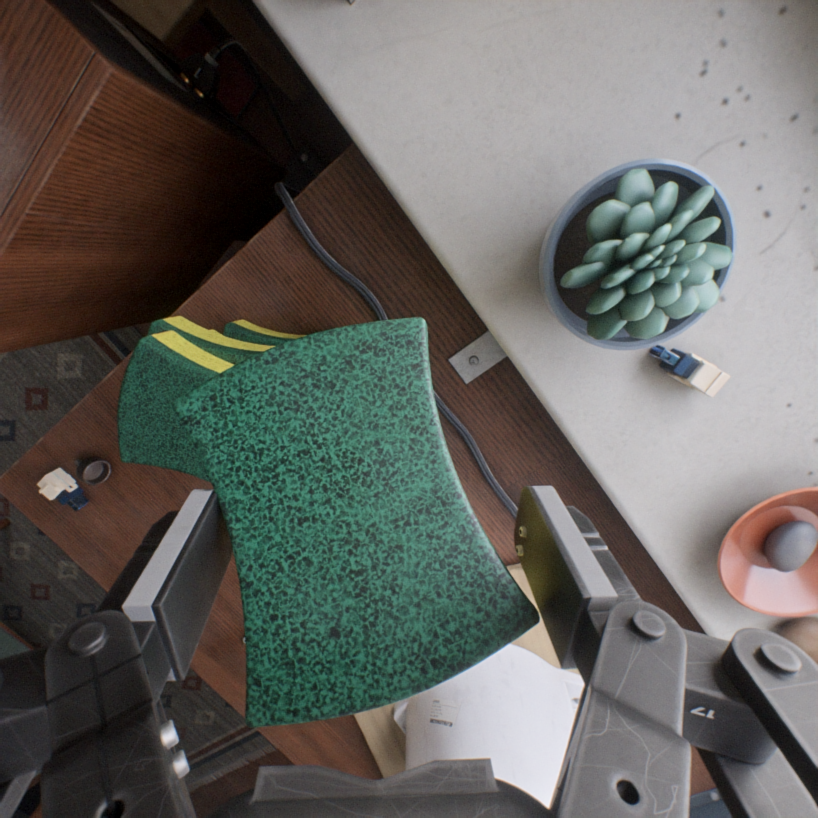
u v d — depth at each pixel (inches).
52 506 16.33
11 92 10.20
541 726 13.76
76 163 11.09
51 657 2.72
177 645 3.39
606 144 9.03
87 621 2.95
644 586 14.97
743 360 10.11
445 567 3.98
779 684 2.65
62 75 9.98
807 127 8.62
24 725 2.64
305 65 9.14
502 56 8.73
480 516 14.73
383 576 3.99
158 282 19.57
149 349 8.24
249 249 12.69
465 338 12.90
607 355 10.37
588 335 8.04
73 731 2.36
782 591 11.29
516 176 9.37
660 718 2.47
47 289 14.00
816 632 11.39
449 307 12.66
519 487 14.25
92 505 16.14
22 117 10.34
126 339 49.97
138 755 2.09
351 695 3.80
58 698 2.50
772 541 10.86
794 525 10.67
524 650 15.78
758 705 2.64
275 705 3.81
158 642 3.22
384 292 12.71
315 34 8.91
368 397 4.36
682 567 11.95
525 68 8.76
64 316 15.90
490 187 9.49
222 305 13.29
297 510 4.16
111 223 13.95
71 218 12.42
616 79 8.67
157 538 3.92
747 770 2.91
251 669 3.88
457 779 2.26
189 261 20.37
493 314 10.32
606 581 3.38
